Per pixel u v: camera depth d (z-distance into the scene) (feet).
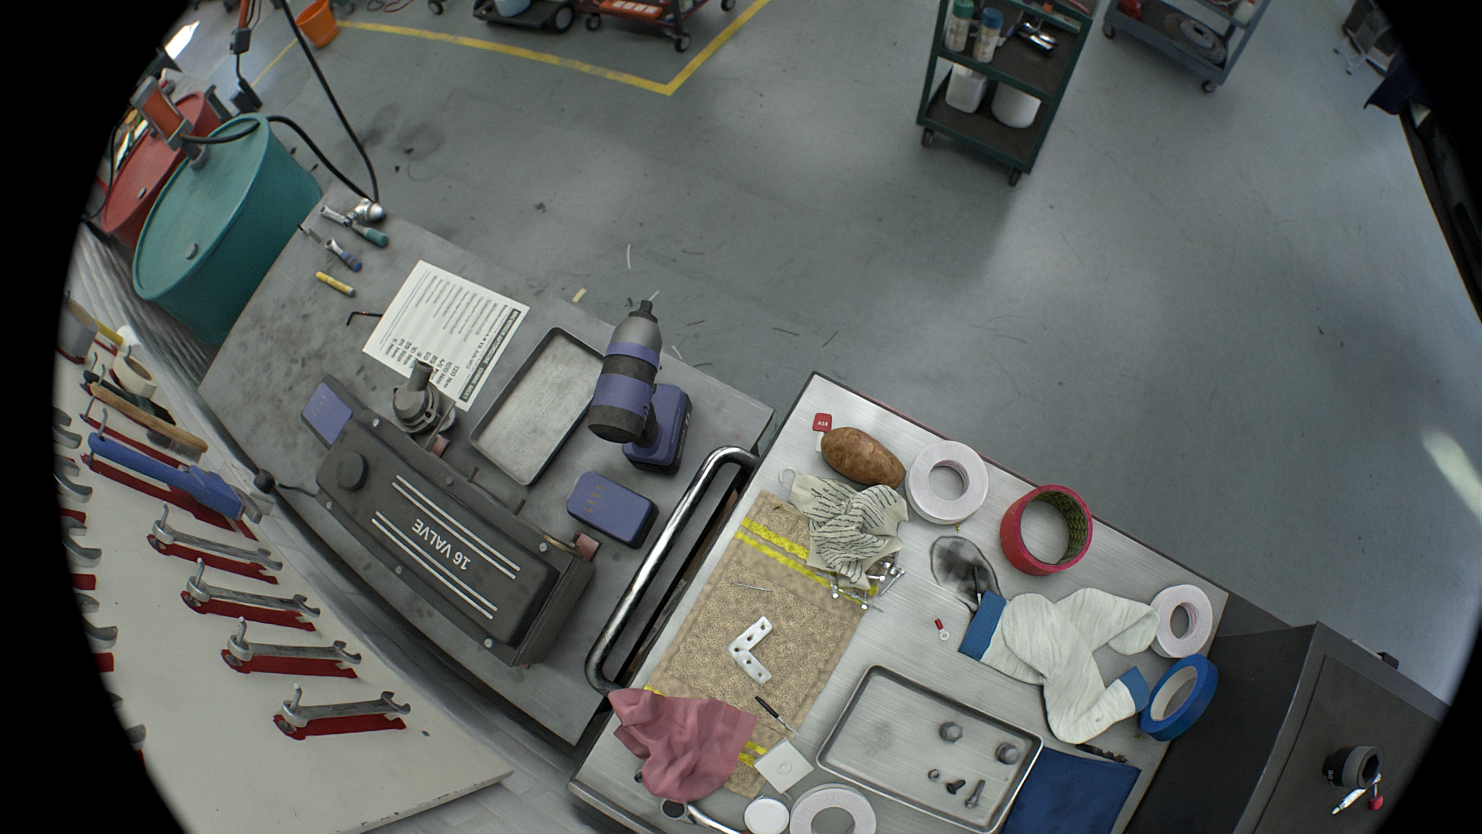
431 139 7.881
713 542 2.602
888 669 2.306
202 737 0.889
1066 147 7.582
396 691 2.065
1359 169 7.872
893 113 7.728
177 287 3.294
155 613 1.112
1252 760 1.630
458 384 3.408
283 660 1.579
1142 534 5.974
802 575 2.522
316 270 3.729
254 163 3.640
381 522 2.512
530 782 2.287
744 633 2.437
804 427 2.728
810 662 2.410
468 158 7.696
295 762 1.140
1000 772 2.216
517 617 2.392
